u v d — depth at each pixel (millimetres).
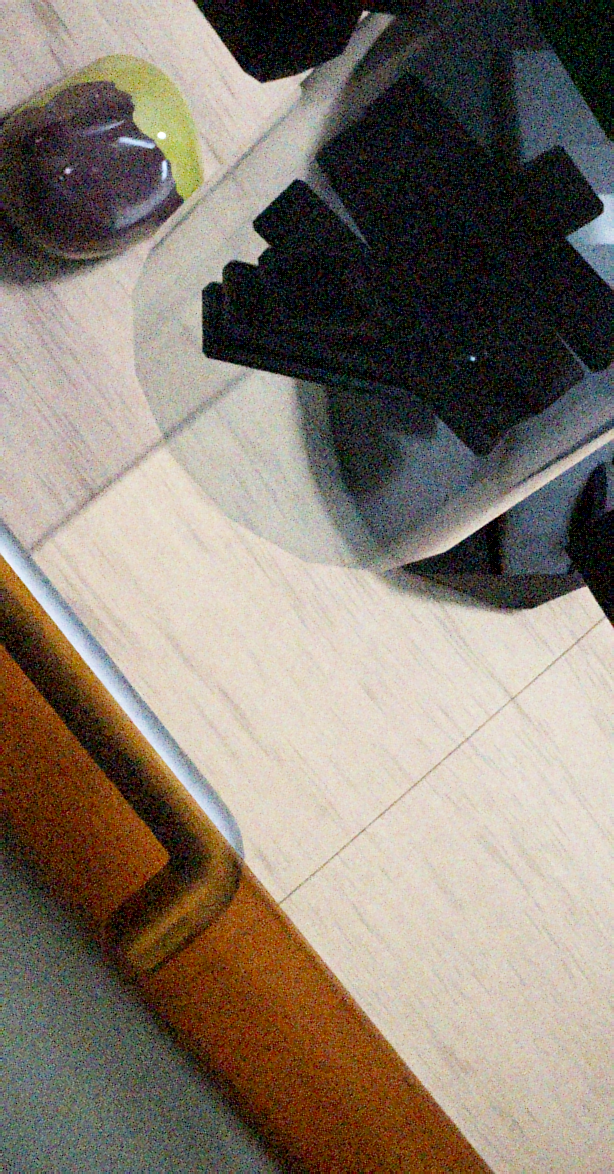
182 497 413
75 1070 99
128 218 379
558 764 443
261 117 410
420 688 432
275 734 424
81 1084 99
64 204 377
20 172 377
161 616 414
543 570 416
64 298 402
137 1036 100
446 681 434
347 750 429
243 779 423
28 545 405
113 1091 100
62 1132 99
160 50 402
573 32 89
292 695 424
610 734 446
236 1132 103
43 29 395
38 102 382
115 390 407
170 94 381
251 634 420
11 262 398
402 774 433
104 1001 100
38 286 400
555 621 440
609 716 446
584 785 446
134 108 376
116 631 412
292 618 422
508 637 437
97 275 403
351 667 427
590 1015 452
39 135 376
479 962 442
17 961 98
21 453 402
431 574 421
